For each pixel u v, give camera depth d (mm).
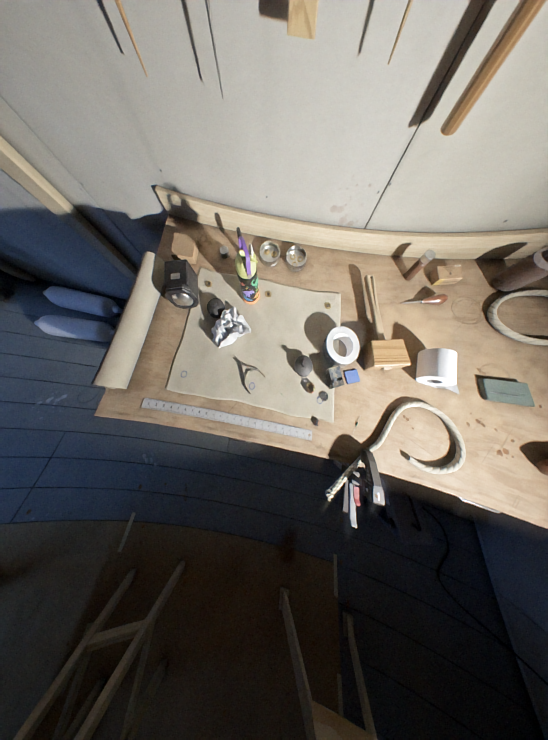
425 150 504
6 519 1254
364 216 632
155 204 751
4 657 1139
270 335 632
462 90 444
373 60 418
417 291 684
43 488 1283
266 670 1101
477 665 1152
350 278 696
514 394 588
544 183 567
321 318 652
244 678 1096
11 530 1241
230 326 599
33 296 1590
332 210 628
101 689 1091
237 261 508
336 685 1101
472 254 698
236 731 1068
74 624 1147
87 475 1294
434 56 416
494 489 540
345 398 584
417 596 1186
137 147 614
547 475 549
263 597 1154
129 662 870
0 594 1185
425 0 384
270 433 554
